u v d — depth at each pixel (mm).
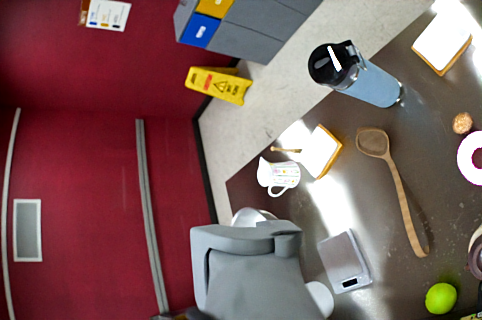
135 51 2296
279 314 84
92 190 2505
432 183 464
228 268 149
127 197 2682
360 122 622
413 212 499
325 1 1757
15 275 1710
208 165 3368
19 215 1965
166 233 2735
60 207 2245
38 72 2065
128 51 2268
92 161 2634
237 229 200
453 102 419
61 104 2593
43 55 1919
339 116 677
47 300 1792
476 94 373
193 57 2585
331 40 1743
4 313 1464
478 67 360
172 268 2591
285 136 859
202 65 2727
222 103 3088
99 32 1958
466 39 342
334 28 1711
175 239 2757
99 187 2560
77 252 2158
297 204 809
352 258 606
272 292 104
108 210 2510
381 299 543
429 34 416
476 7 328
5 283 1596
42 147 2369
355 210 631
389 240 545
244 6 1713
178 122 3484
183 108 3355
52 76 2189
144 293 2322
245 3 1690
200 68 2456
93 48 2091
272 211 909
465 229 393
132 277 2336
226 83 2531
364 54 1521
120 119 3040
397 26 1296
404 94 517
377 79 447
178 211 2926
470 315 310
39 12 1514
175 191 3018
